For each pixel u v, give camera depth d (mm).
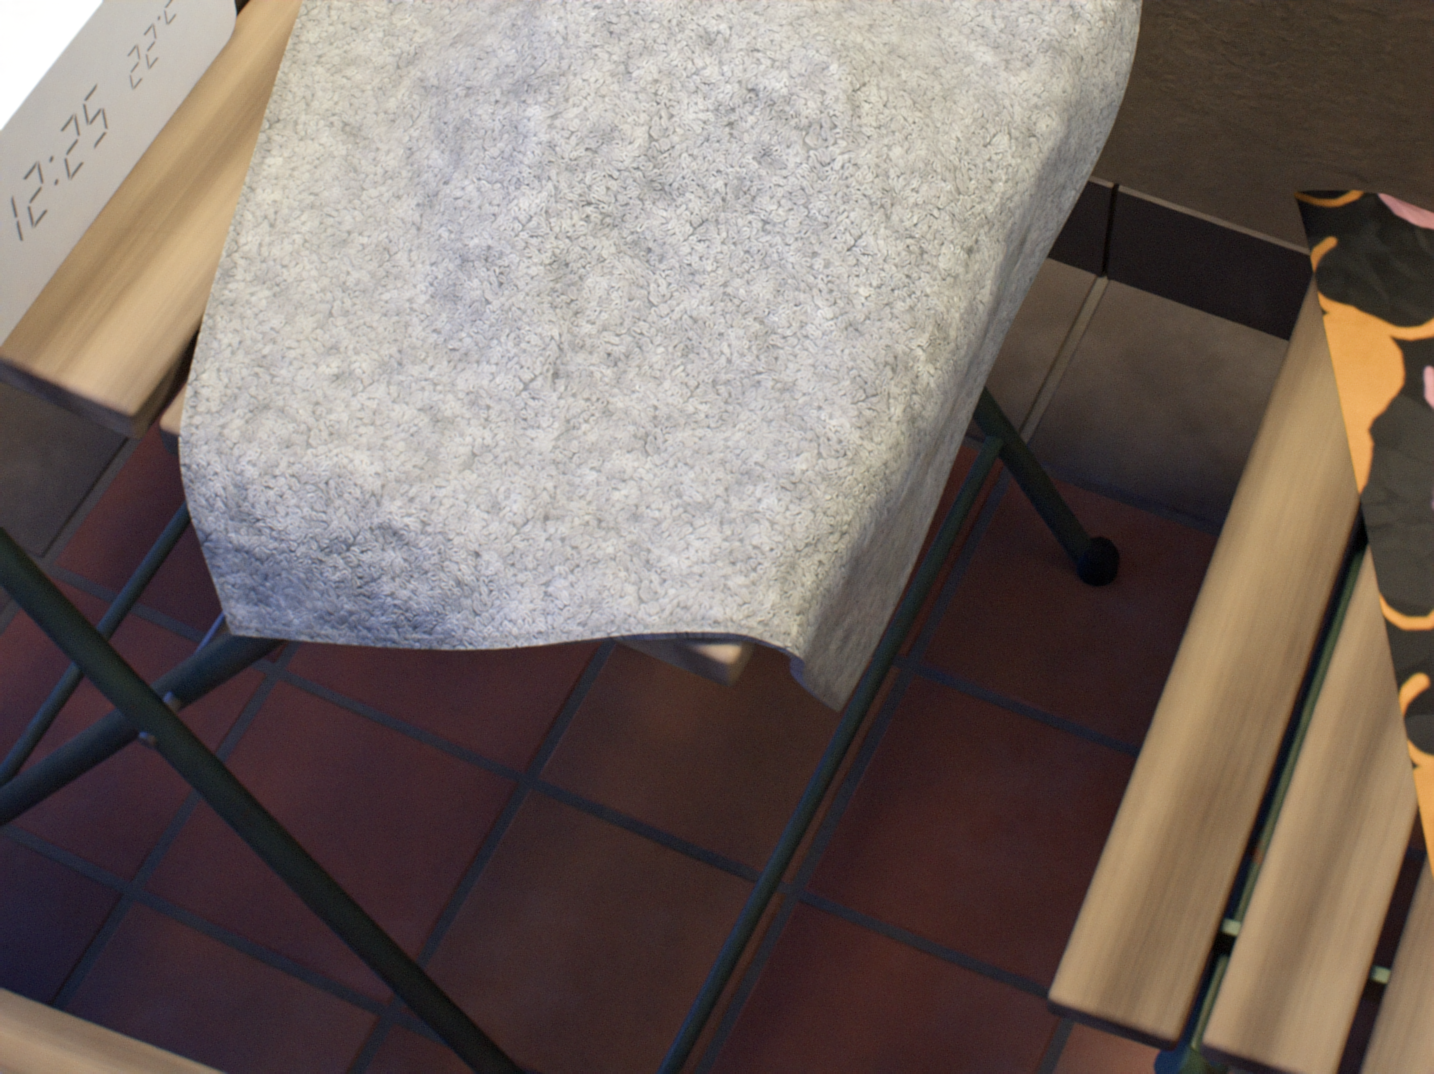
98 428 1701
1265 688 1062
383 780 1542
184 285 871
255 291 865
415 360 847
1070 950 990
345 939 1195
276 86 921
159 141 911
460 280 854
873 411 837
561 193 856
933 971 1464
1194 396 1715
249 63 933
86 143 870
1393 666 1064
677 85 870
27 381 854
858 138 868
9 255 845
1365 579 1092
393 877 1501
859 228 861
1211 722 1052
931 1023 1444
